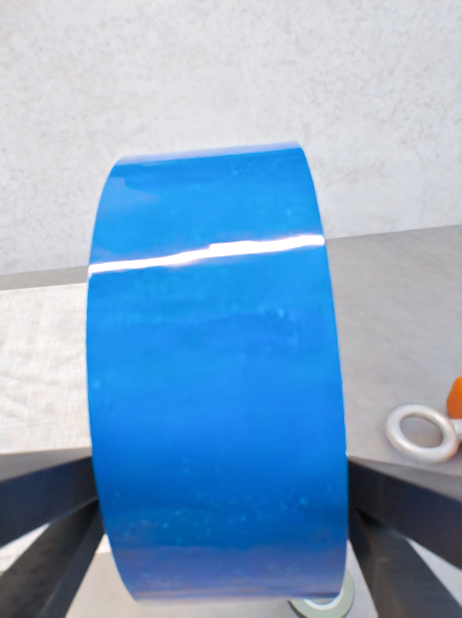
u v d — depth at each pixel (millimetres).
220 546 97
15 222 593
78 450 103
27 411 409
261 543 97
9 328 495
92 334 93
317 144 609
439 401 416
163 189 109
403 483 84
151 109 545
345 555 98
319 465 90
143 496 93
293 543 96
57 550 93
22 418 403
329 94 575
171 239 99
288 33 526
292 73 552
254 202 103
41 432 392
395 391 425
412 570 92
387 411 408
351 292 542
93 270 97
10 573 88
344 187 654
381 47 554
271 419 90
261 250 96
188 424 90
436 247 618
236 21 509
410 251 611
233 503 93
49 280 565
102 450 92
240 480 91
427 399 418
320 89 569
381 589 92
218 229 99
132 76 521
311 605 268
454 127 632
